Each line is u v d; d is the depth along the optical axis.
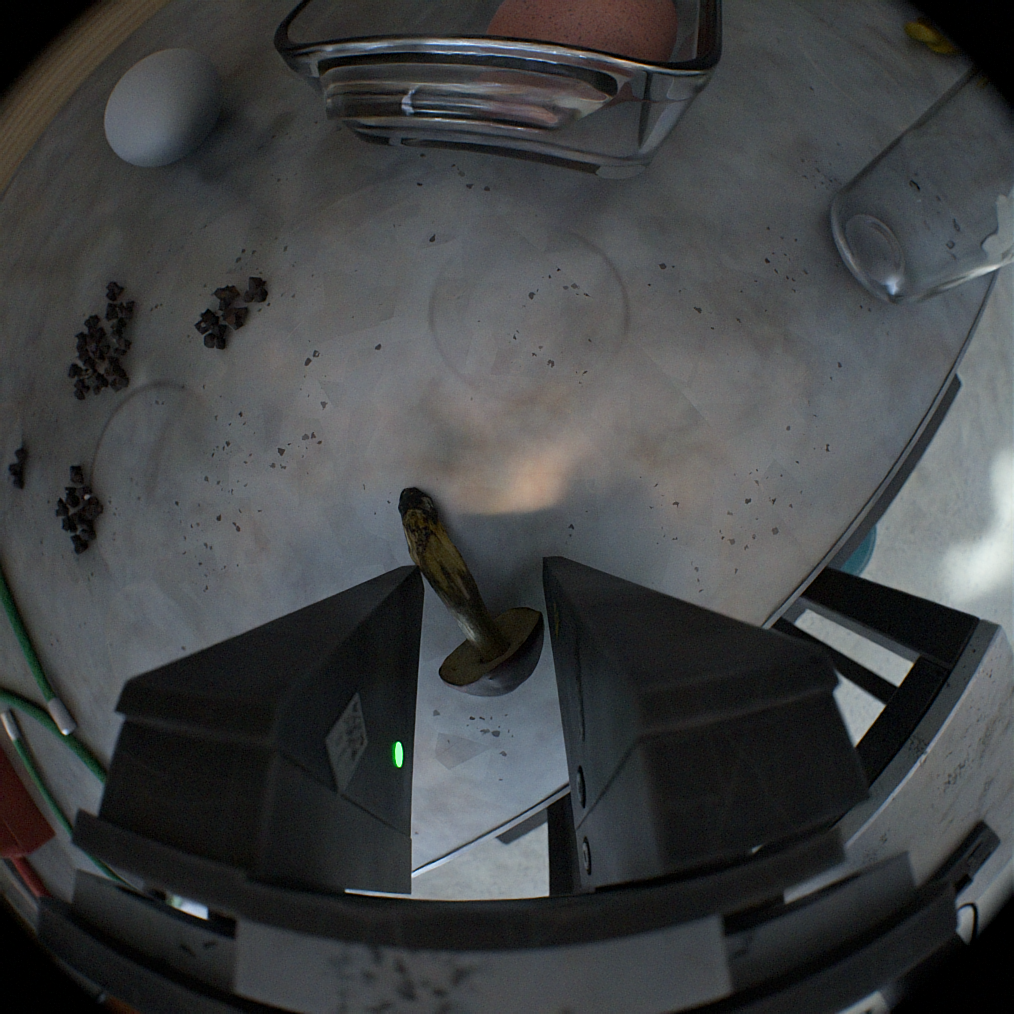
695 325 0.138
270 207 0.146
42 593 0.165
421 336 0.144
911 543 0.975
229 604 0.154
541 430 0.143
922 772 0.113
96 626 0.162
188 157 0.147
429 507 0.138
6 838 0.188
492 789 0.151
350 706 0.061
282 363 0.148
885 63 0.114
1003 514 0.931
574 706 0.079
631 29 0.079
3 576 0.167
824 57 0.120
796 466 0.138
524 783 0.150
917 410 0.132
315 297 0.146
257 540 0.152
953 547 0.960
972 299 0.125
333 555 0.150
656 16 0.076
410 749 0.094
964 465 0.943
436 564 0.129
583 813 0.069
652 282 0.138
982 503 0.941
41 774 0.181
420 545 0.131
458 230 0.142
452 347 0.144
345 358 0.146
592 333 0.141
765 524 0.140
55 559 0.163
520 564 0.146
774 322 0.136
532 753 0.149
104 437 0.156
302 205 0.145
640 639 0.056
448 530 0.147
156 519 0.155
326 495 0.149
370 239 0.144
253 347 0.148
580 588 0.088
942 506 0.959
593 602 0.076
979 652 0.114
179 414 0.152
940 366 0.130
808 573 0.139
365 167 0.142
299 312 0.147
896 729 0.138
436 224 0.142
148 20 0.145
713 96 0.130
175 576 0.156
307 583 0.151
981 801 0.109
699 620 0.060
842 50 0.118
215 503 0.152
